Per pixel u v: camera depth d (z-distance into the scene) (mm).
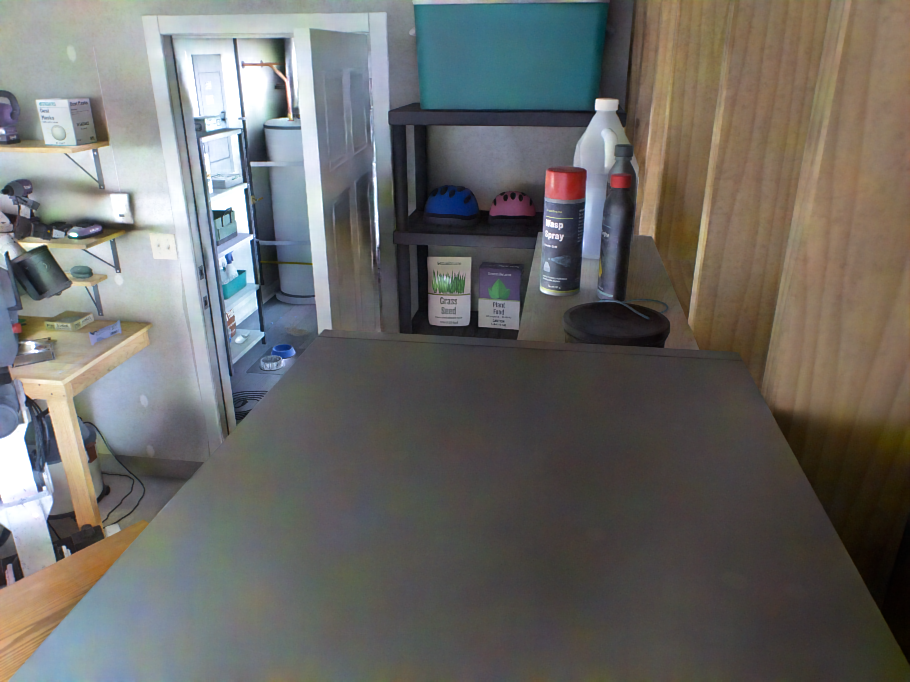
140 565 438
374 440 578
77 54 2783
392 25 2561
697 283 1012
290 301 5952
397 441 577
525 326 1037
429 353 745
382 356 738
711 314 1023
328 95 2036
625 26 2443
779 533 465
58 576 1438
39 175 3006
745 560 441
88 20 2725
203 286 3115
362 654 373
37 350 2760
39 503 2452
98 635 386
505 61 2190
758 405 633
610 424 602
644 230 1793
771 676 359
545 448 566
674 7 1595
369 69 6808
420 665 366
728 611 401
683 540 459
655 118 1690
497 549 451
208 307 3167
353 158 2401
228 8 2628
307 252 5819
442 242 2414
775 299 1000
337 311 2216
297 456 556
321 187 1988
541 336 1000
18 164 3002
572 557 444
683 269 1449
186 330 3182
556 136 2617
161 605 407
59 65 2811
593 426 598
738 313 1016
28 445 2995
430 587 419
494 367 711
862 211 560
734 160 939
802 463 650
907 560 654
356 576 428
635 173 1189
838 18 523
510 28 2149
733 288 1004
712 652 373
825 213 565
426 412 623
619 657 370
